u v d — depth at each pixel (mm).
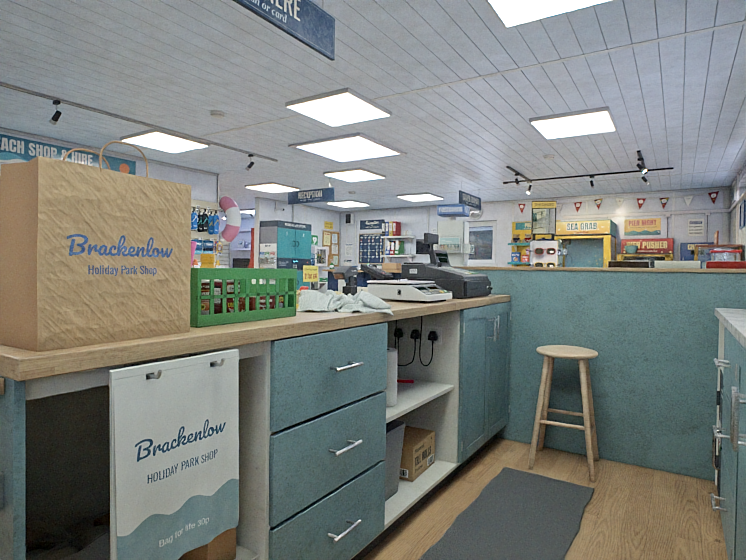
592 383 2760
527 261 8223
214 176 6424
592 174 6144
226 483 1083
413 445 2180
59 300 856
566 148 4883
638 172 5994
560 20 2395
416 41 2640
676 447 2538
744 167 5471
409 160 5524
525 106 3657
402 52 2777
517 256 8335
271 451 1268
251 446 1293
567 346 2716
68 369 831
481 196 8123
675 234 7181
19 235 872
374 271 2612
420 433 2341
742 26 2425
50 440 1357
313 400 1397
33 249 834
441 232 3453
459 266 3191
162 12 2370
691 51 2704
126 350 918
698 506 2184
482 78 3129
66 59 2923
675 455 2541
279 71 3069
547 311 2894
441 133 4414
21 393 788
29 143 4579
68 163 867
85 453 1439
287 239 8506
